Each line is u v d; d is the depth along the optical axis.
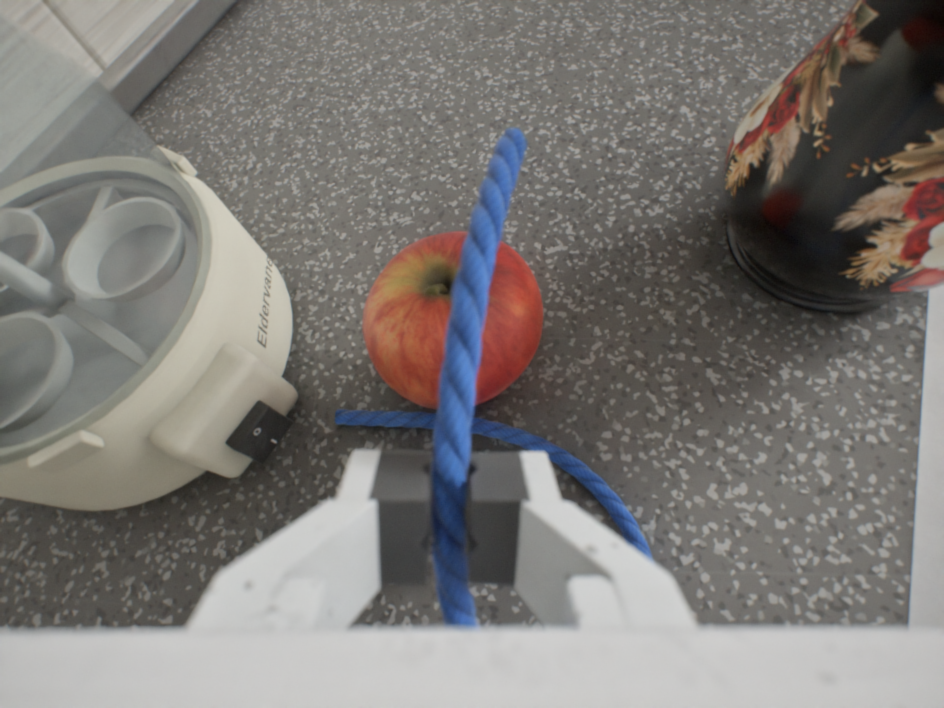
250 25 0.360
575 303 0.230
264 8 0.366
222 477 0.219
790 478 0.187
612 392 0.210
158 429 0.176
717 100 0.268
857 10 0.147
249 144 0.307
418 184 0.274
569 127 0.275
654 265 0.232
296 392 0.216
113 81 0.319
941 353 0.197
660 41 0.293
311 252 0.265
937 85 0.133
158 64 0.338
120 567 0.209
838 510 0.180
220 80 0.338
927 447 0.184
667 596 0.063
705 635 0.050
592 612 0.061
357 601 0.082
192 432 0.176
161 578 0.205
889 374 0.197
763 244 0.187
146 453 0.183
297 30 0.349
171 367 0.173
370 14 0.345
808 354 0.205
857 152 0.152
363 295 0.249
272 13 0.362
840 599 0.169
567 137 0.273
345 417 0.215
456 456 0.088
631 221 0.244
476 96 0.296
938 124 0.138
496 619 0.181
